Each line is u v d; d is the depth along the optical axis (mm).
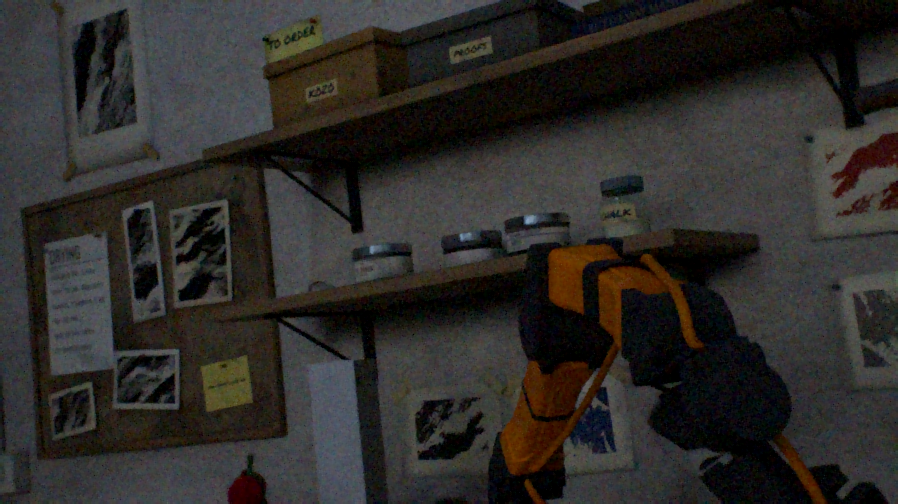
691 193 1682
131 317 2402
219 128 2278
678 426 862
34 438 2602
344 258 2081
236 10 2253
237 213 2225
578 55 1503
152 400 2348
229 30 2264
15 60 2666
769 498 850
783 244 1601
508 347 1867
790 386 1593
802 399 1583
